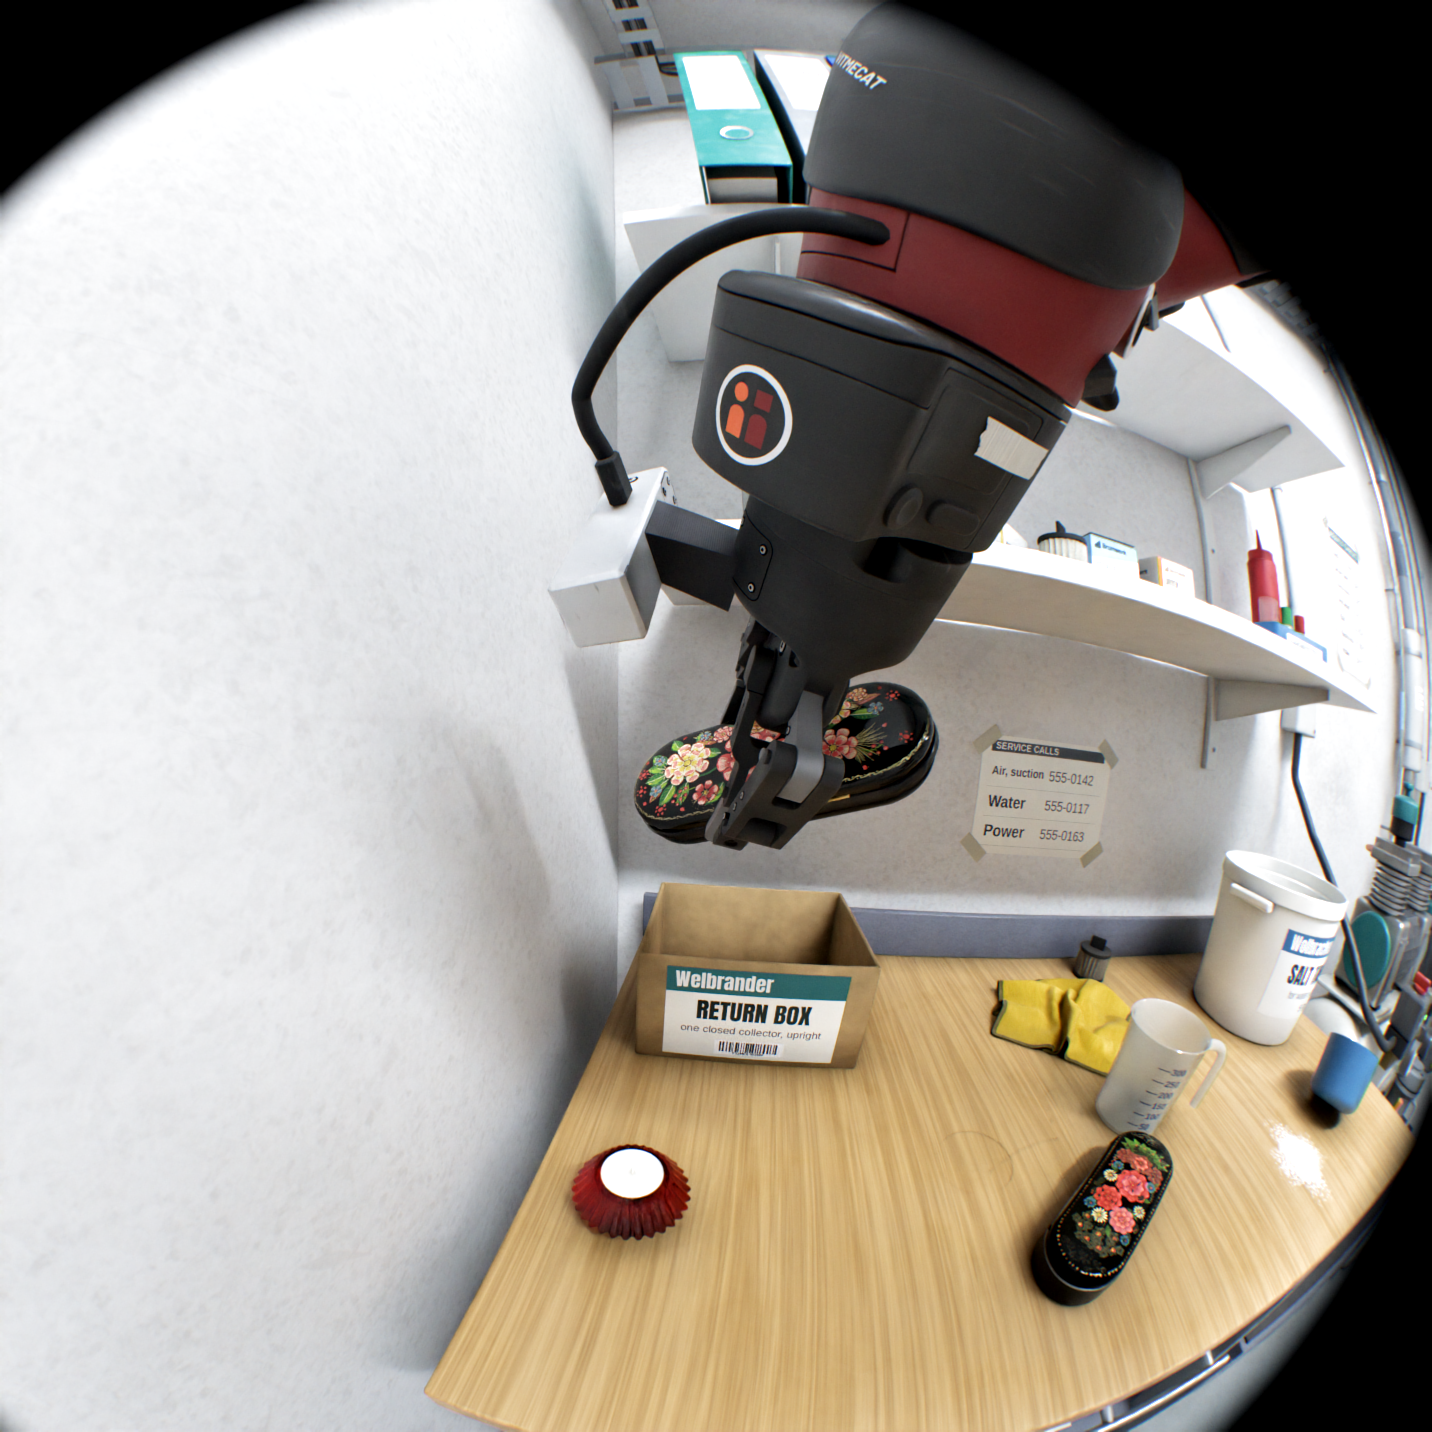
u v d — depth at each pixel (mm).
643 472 177
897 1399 117
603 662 538
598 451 146
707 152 162
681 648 577
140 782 101
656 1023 414
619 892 674
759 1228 247
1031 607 335
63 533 64
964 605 386
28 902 68
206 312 72
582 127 243
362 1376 148
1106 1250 129
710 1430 124
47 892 74
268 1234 126
